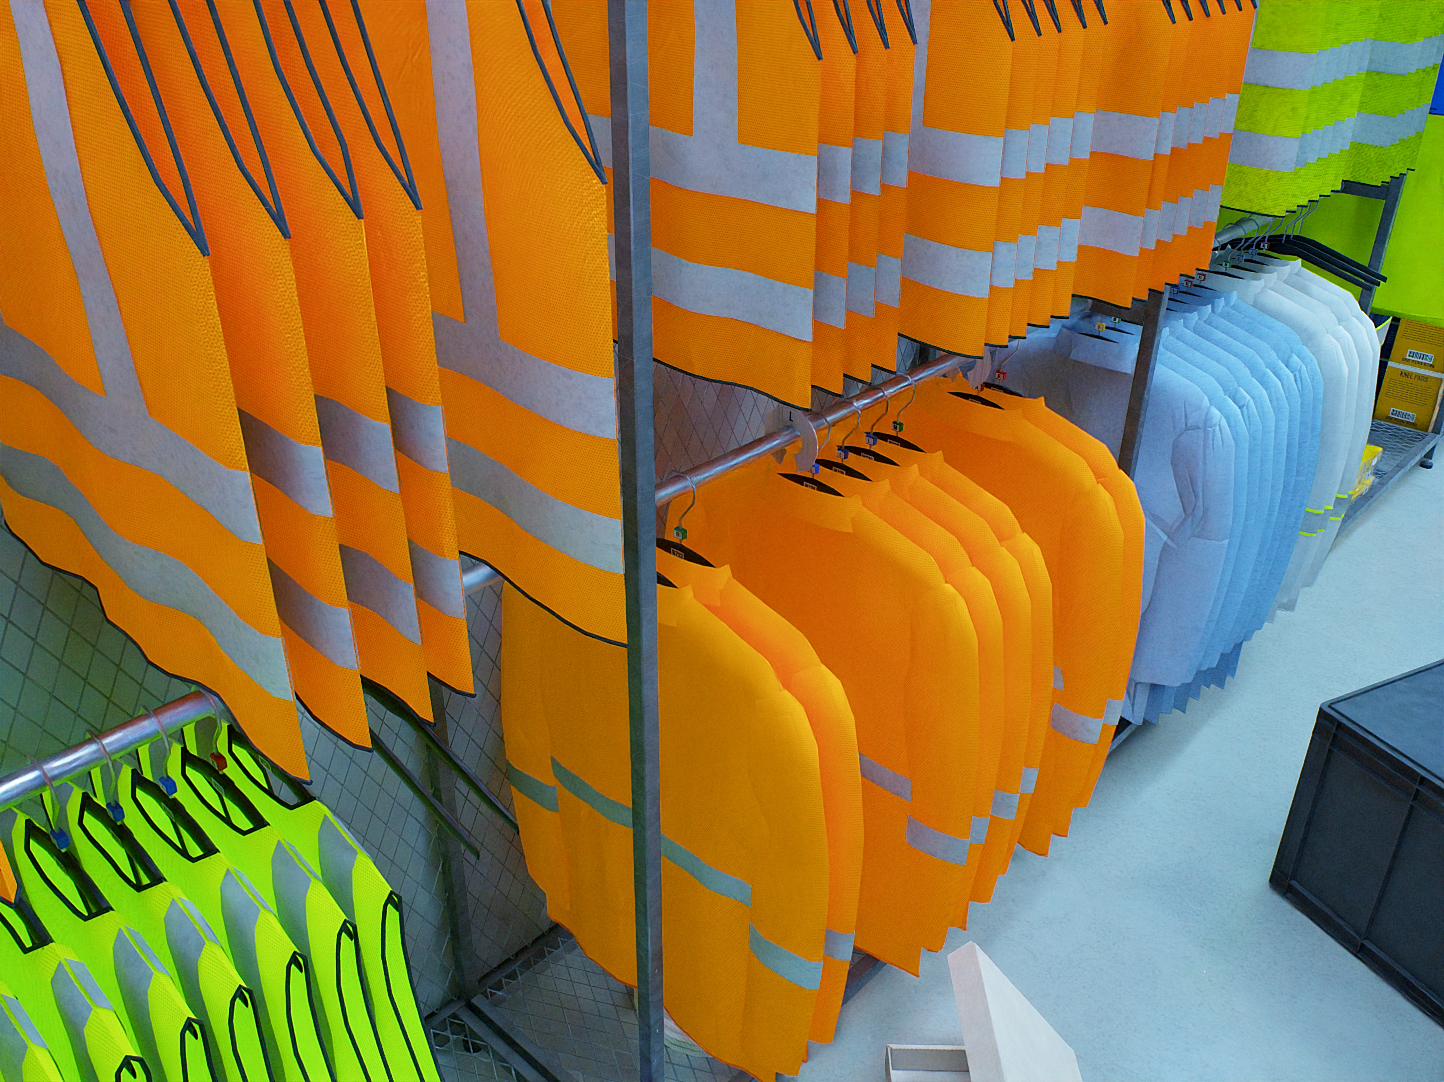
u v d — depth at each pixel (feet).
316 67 2.611
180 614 3.088
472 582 4.191
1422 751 6.834
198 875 3.574
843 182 3.773
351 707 2.933
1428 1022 6.948
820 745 4.766
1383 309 9.615
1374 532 11.951
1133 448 7.003
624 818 5.557
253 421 2.742
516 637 5.603
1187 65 5.139
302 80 2.510
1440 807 6.657
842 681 5.798
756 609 4.796
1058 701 6.668
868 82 3.753
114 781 3.414
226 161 2.396
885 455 5.905
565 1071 6.179
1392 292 9.534
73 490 3.317
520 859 6.549
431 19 3.042
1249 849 8.144
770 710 4.554
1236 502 7.165
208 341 2.375
